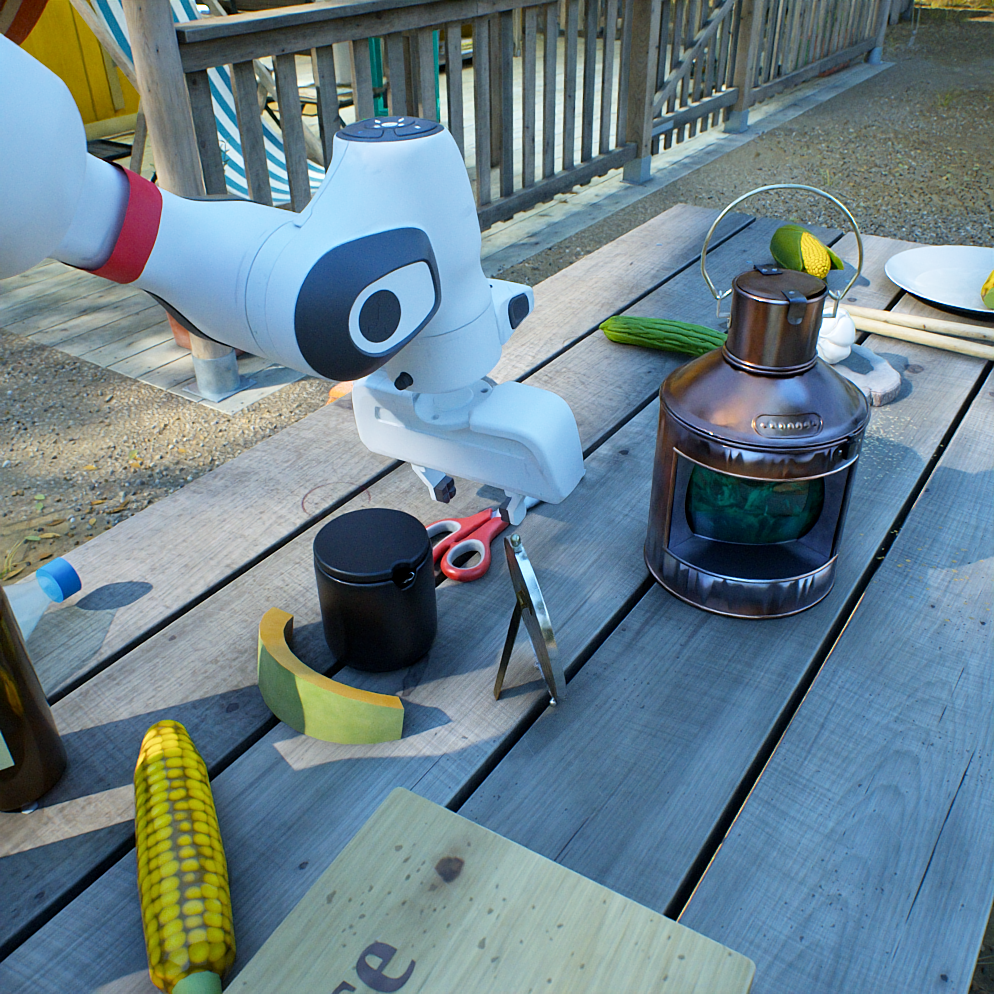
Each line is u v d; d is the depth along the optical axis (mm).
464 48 7034
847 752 613
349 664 675
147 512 857
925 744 618
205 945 467
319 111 2769
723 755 612
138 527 838
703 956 406
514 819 573
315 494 878
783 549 739
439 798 587
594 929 417
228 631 720
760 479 655
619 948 409
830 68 6388
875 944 504
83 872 548
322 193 574
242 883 540
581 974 400
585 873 542
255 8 4284
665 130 4546
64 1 4935
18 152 386
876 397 998
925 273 1316
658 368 1089
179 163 2339
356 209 565
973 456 917
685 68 4528
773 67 5551
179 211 590
